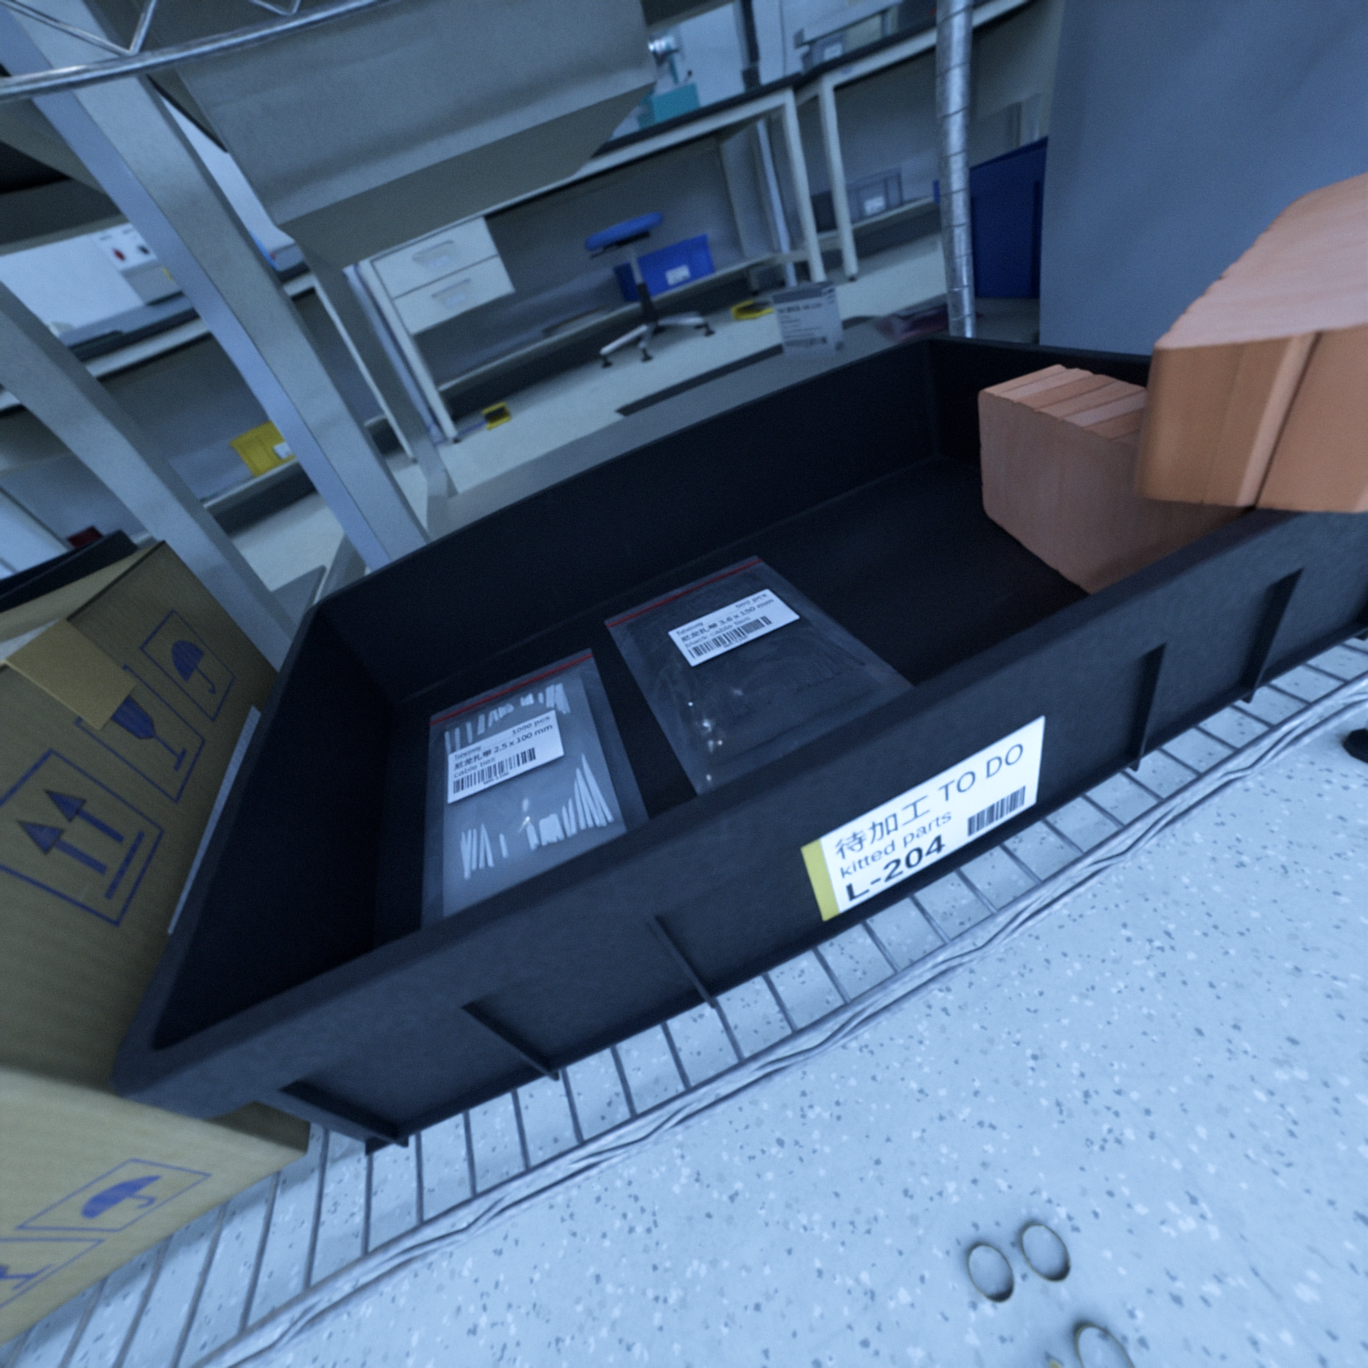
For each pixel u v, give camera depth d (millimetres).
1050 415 344
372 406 2742
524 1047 235
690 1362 276
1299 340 179
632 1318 294
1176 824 279
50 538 2461
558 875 188
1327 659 454
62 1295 243
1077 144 484
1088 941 364
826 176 2877
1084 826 421
